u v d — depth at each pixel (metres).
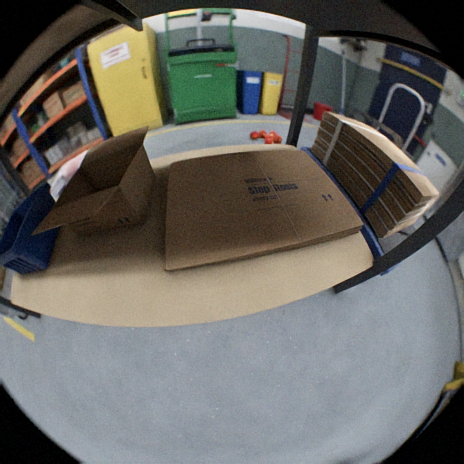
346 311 0.427
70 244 0.326
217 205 0.363
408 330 0.310
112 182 0.433
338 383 0.279
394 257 0.230
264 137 1.076
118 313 0.243
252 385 0.317
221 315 0.258
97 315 0.232
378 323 0.375
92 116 1.116
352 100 1.431
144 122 1.221
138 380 0.295
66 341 0.299
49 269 0.270
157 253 0.323
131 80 0.788
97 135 1.112
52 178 1.065
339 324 0.405
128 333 0.386
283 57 1.044
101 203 0.205
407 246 0.192
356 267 0.301
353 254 0.320
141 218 0.353
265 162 0.468
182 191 0.391
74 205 0.220
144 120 1.203
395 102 0.748
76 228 0.315
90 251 0.318
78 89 0.571
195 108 1.201
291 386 0.304
